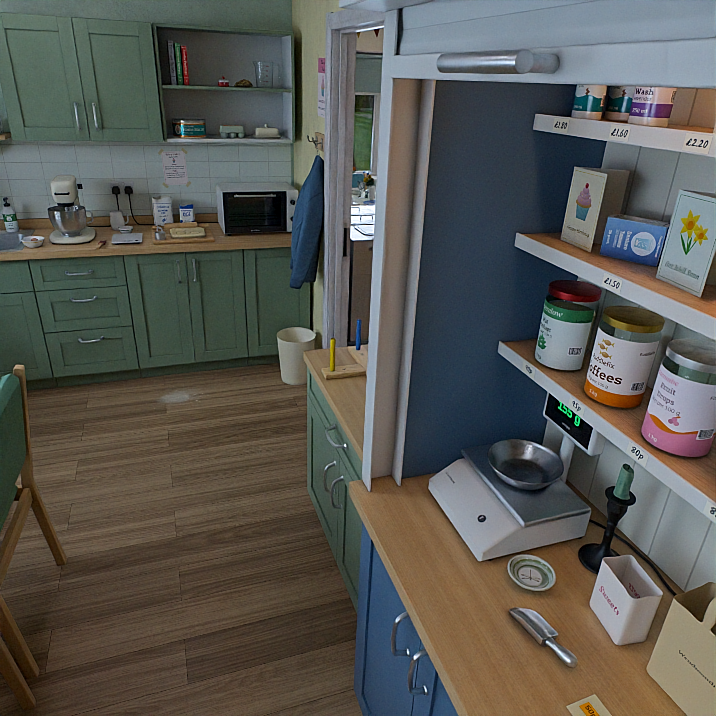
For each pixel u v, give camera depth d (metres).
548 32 0.638
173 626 2.124
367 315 4.003
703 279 0.915
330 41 2.952
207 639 2.081
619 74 0.527
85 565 2.368
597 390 1.121
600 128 0.999
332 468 2.221
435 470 1.498
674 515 1.180
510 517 1.234
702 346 0.961
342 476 2.051
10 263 3.225
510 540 1.212
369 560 1.503
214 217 4.000
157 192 3.827
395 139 1.117
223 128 3.600
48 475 2.879
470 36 0.788
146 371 3.819
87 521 2.598
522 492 1.279
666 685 0.974
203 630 2.114
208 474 2.935
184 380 3.819
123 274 3.446
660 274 1.003
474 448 1.427
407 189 1.169
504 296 1.332
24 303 3.338
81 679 1.926
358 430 1.855
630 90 1.072
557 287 1.217
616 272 1.033
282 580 2.337
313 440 2.487
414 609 1.113
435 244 1.216
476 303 1.315
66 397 3.564
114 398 3.575
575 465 1.462
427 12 0.898
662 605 1.144
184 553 2.448
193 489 2.825
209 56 3.584
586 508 1.240
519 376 1.453
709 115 1.011
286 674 1.971
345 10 2.672
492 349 1.387
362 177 6.358
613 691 0.977
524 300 1.355
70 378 3.676
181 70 3.378
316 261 3.541
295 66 3.703
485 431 1.496
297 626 2.145
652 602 1.018
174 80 3.389
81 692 1.886
